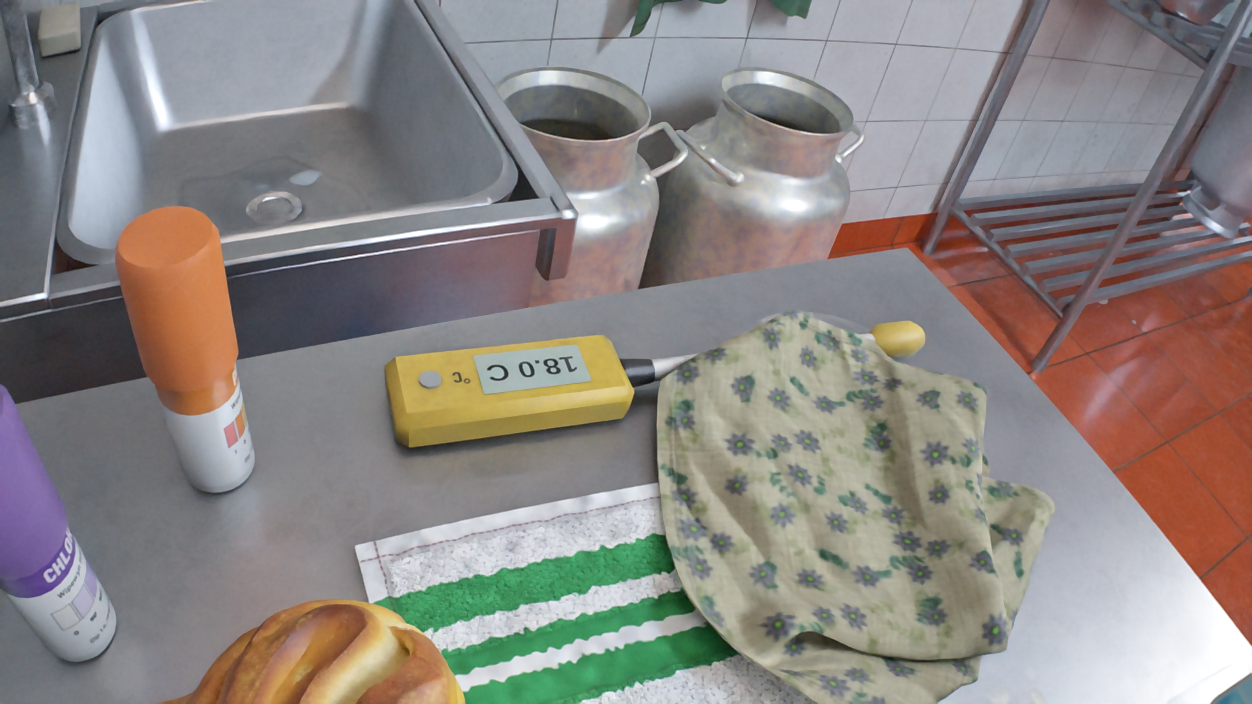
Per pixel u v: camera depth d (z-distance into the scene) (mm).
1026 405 468
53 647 244
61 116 527
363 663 247
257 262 461
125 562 289
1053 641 350
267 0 736
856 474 393
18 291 399
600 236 1227
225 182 708
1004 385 477
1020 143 2173
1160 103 2373
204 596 289
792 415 408
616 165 1220
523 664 296
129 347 457
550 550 335
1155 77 2253
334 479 342
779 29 1548
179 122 755
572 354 392
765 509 365
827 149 1360
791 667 310
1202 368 2165
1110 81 2159
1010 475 423
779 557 352
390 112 783
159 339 257
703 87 1574
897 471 394
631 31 1340
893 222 2166
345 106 831
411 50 736
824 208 1391
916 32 1704
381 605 301
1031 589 370
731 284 492
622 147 1200
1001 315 2110
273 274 475
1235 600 1536
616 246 1255
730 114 1360
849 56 1675
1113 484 434
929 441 394
